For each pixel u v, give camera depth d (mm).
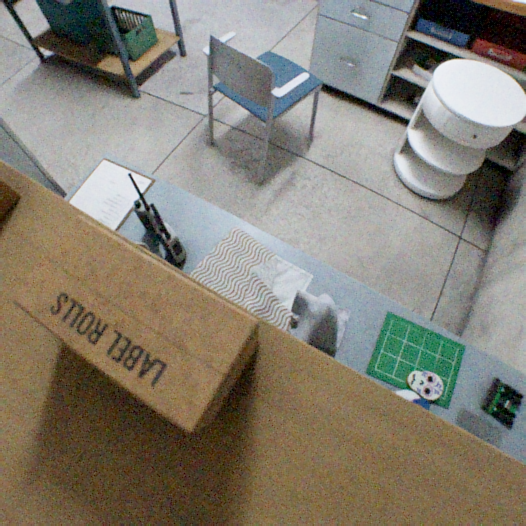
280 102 1759
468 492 190
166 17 2871
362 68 2058
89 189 1023
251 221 2005
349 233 1974
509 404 769
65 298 173
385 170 2151
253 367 223
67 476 195
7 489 191
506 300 1449
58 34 2508
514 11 1389
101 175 1043
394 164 2135
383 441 203
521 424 757
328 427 208
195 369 160
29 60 2677
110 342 164
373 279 1866
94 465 198
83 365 222
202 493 193
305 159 2188
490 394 774
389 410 211
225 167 2157
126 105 2403
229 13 2877
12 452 199
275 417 211
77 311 170
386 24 1734
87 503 189
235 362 163
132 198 1007
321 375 220
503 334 1337
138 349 163
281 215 2020
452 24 1769
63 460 198
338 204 2049
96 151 2233
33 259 253
